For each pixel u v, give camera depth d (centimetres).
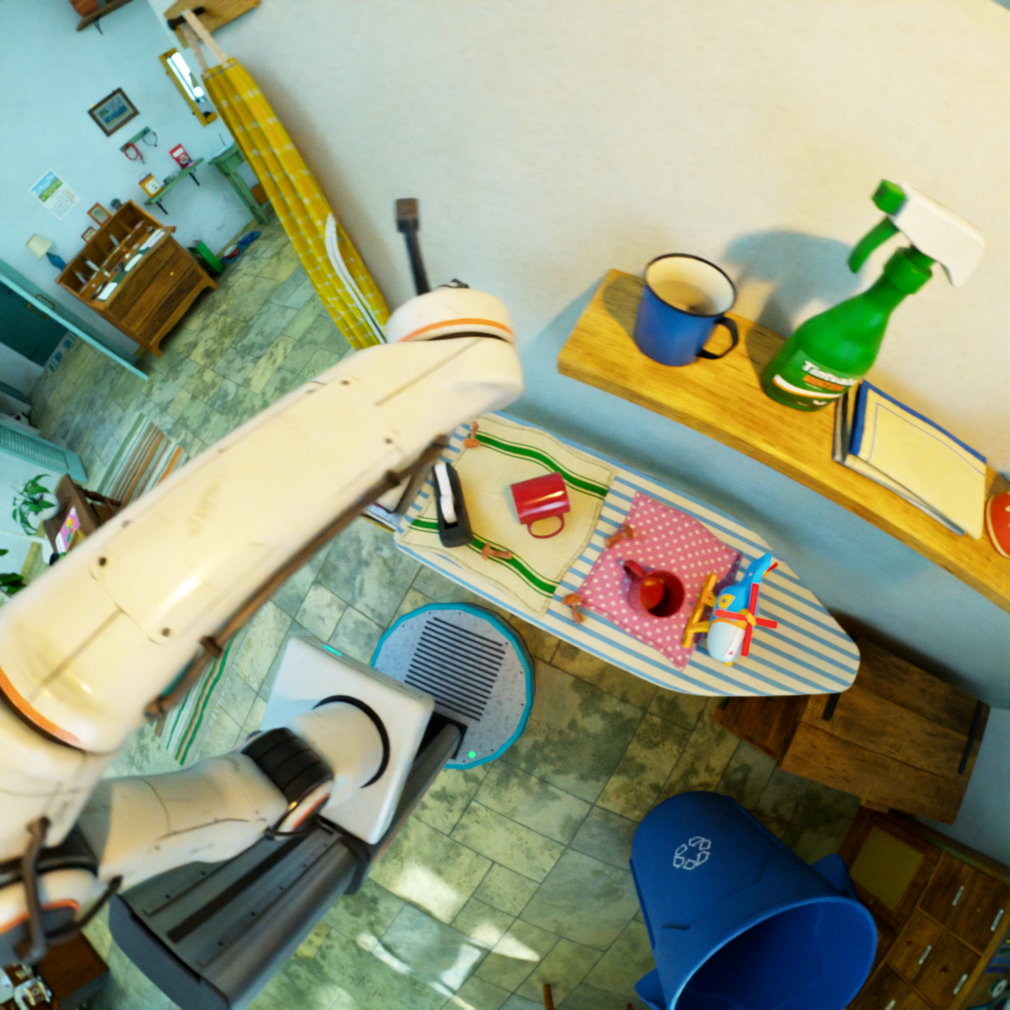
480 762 110.9
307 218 47.0
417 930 108.5
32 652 6.6
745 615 49.9
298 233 51.6
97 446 218.2
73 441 228.2
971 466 23.8
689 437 63.0
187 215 217.1
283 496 13.8
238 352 218.6
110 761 8.9
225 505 12.2
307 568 165.1
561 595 66.1
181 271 215.5
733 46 13.3
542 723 135.7
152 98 130.7
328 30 19.9
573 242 38.3
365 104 28.5
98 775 8.6
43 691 6.3
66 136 98.3
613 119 22.9
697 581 63.9
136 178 161.1
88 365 263.3
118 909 16.3
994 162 8.6
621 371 34.2
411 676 121.7
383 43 21.0
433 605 129.0
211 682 151.5
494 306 20.6
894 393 30.2
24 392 279.0
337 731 45.5
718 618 53.7
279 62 23.8
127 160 146.5
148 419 213.8
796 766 75.9
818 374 25.5
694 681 58.8
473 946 104.5
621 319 36.1
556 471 73.1
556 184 31.8
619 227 33.5
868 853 82.6
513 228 40.0
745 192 23.3
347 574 162.3
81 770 7.2
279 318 222.9
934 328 21.5
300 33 20.2
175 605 10.5
